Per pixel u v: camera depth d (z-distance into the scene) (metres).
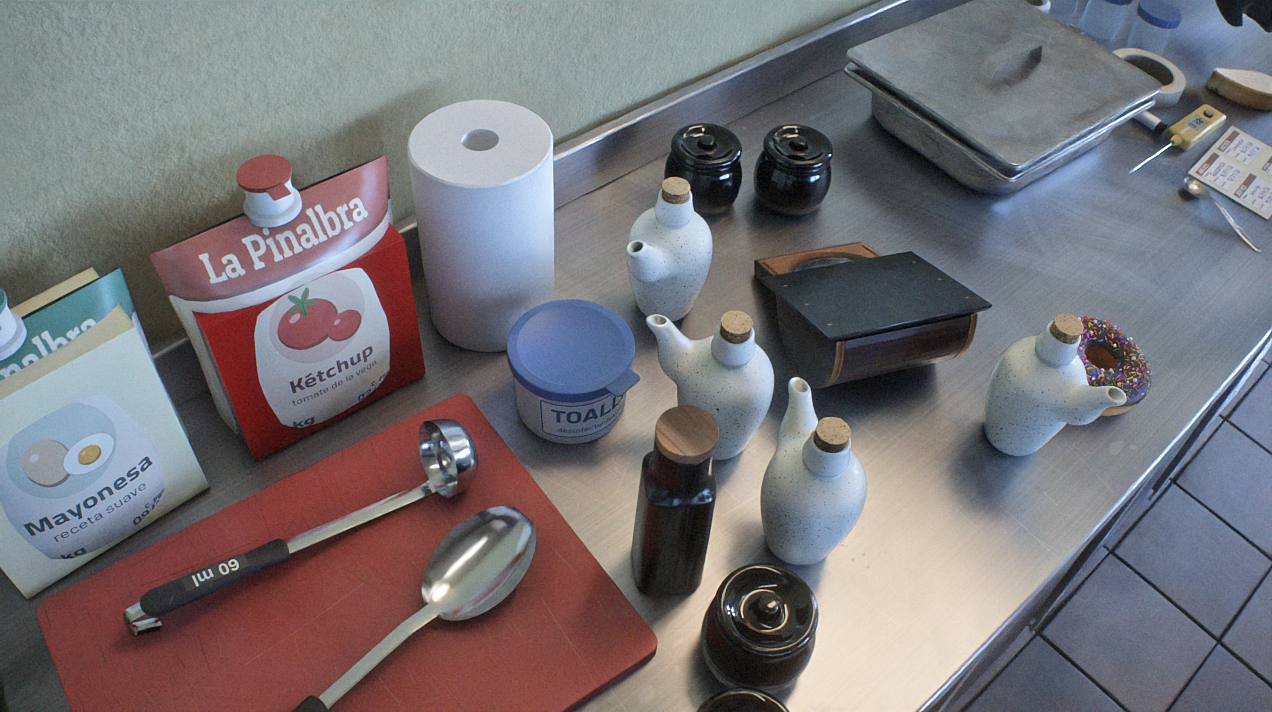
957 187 1.154
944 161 1.149
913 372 0.962
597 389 0.828
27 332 0.657
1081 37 1.239
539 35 0.951
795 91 1.263
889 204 1.126
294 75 0.796
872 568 0.820
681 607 0.790
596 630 0.757
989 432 0.895
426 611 0.745
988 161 1.083
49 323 0.665
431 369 0.935
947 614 0.795
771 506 0.761
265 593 0.761
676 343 0.819
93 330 0.680
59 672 0.706
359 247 0.784
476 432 0.872
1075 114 1.124
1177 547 1.852
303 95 0.814
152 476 0.776
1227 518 1.900
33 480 0.686
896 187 1.147
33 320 0.659
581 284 1.017
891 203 1.127
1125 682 1.666
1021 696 1.647
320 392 0.840
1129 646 1.712
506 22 0.913
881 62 1.162
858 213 1.112
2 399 0.636
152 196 0.773
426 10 0.844
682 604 0.792
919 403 0.938
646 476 0.713
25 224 0.709
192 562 0.774
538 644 0.747
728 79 1.152
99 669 0.711
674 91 1.145
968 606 0.801
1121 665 1.687
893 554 0.830
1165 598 1.781
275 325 0.765
